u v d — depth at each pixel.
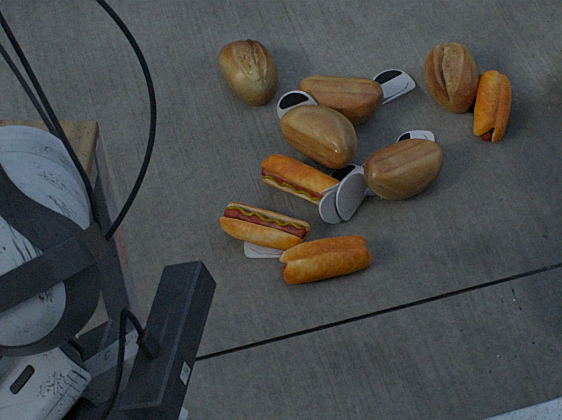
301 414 2.267
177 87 2.745
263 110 2.692
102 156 1.509
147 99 2.729
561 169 2.556
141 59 0.947
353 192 2.507
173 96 2.730
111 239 1.581
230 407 2.283
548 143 2.597
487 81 2.631
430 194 2.538
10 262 0.833
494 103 2.601
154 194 2.577
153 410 0.909
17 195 0.834
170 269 0.993
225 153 2.629
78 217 0.888
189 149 2.641
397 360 2.321
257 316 2.394
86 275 0.858
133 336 0.972
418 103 2.680
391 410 2.261
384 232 2.490
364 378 2.303
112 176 2.611
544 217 2.489
